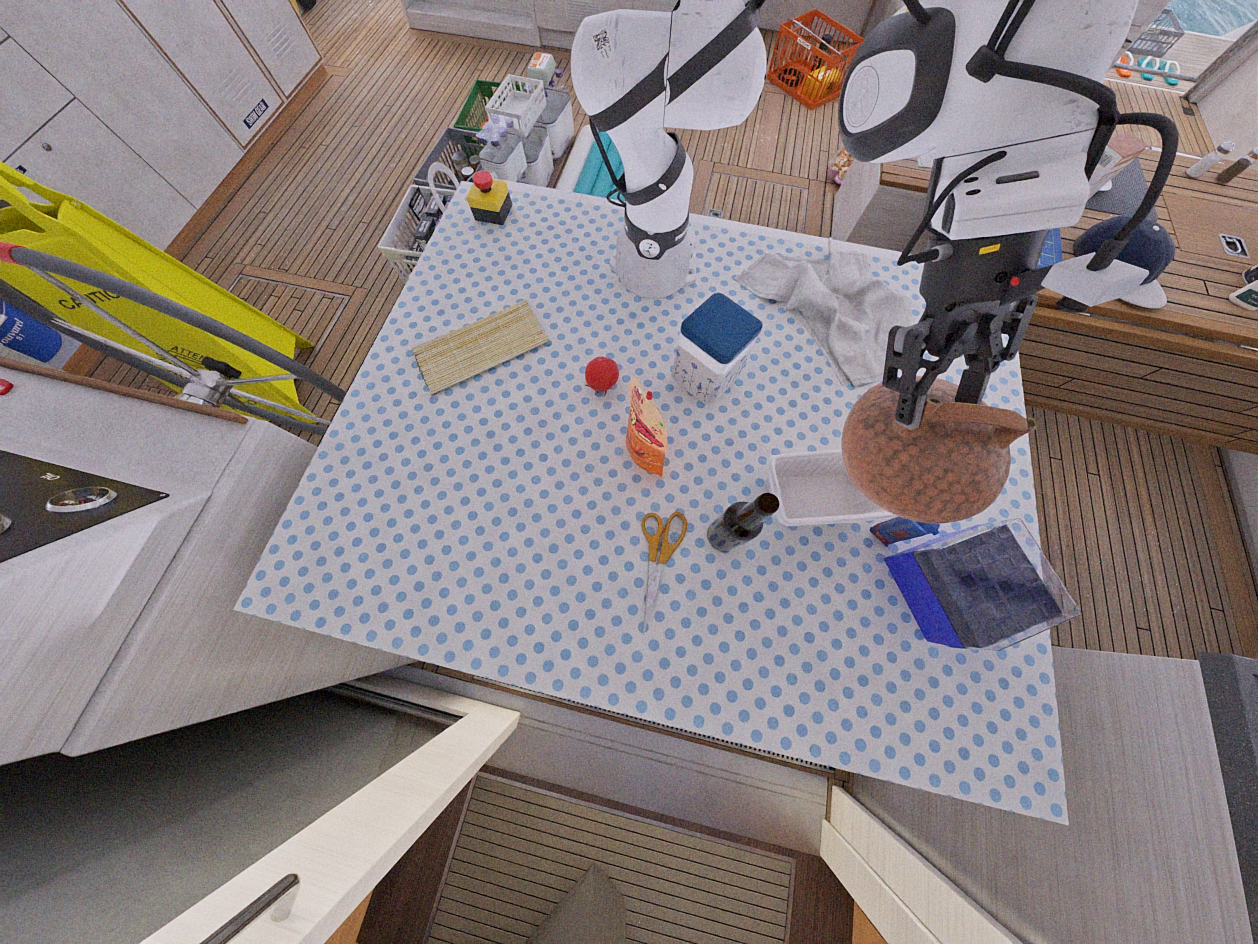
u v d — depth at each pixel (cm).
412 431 70.3
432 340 75.8
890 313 78.8
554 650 58.9
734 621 60.7
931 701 57.4
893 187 154.8
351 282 187.3
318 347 175.0
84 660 49.6
